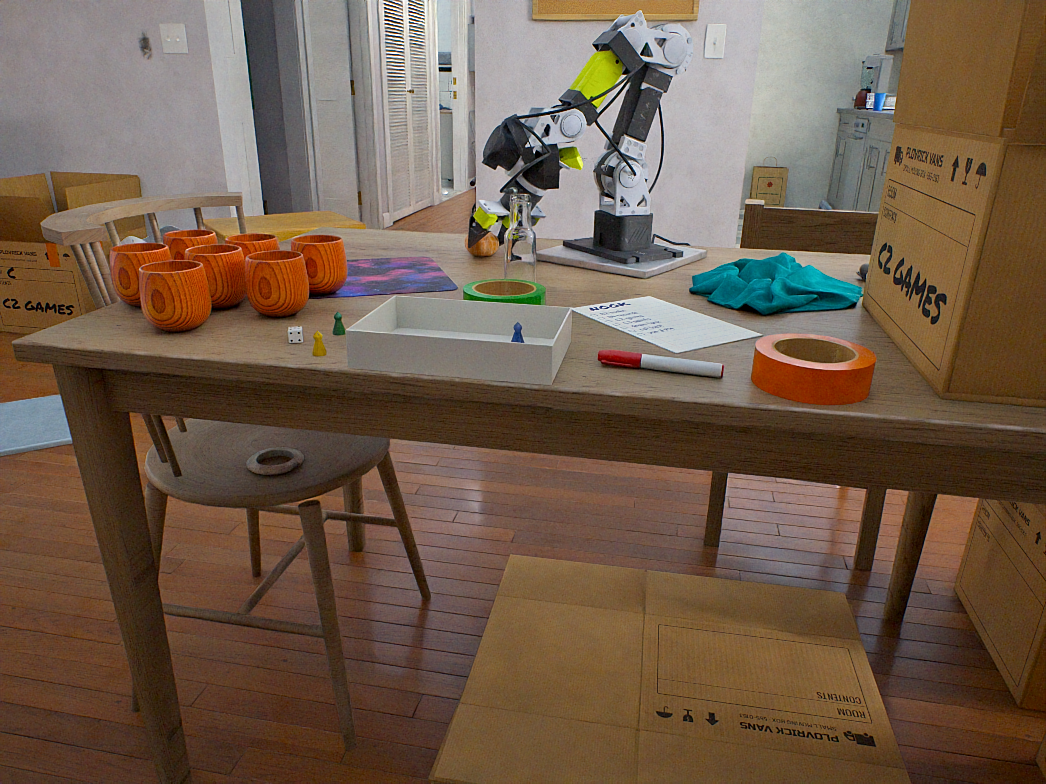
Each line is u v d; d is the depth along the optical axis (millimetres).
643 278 1181
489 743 1197
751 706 1278
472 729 1223
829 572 1742
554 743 1199
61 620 1545
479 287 982
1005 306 687
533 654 1388
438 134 7046
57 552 1769
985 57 678
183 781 1147
